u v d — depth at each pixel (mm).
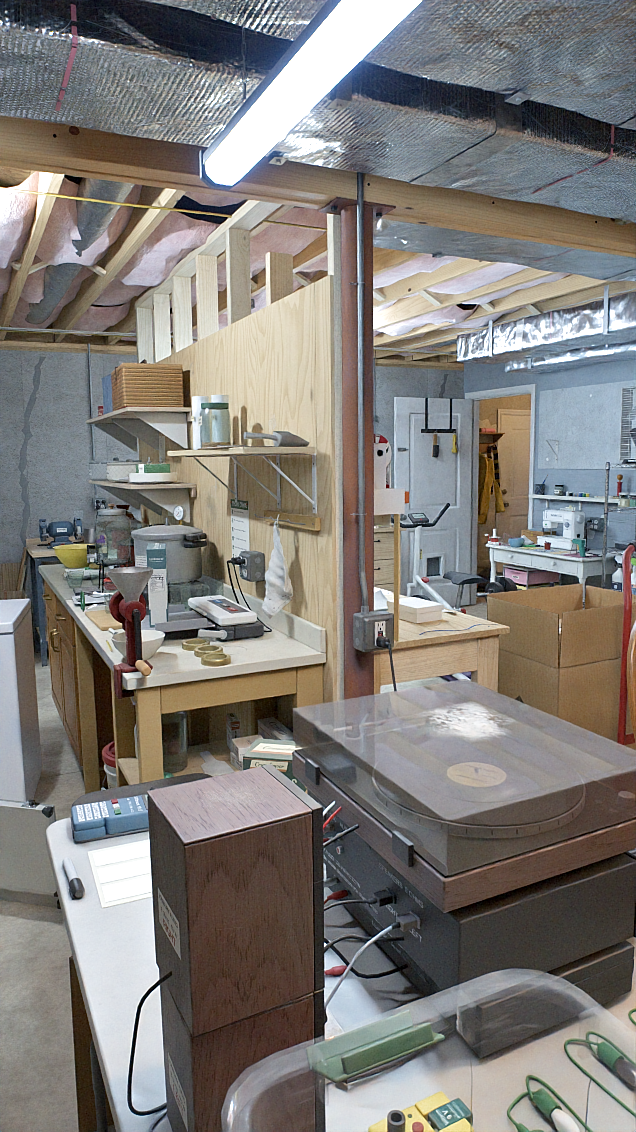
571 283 4140
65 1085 1754
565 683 2610
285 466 2462
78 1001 1486
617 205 2030
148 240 3210
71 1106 1694
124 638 2270
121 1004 1018
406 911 972
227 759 2421
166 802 750
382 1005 1012
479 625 2609
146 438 3851
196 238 3069
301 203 1994
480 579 4651
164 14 1251
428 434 7053
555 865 915
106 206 2734
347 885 1128
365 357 2050
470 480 7319
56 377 5721
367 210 2002
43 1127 1637
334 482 2170
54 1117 1663
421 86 1474
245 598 2843
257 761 1500
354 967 1091
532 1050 927
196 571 3088
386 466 2342
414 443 6998
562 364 5779
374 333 5792
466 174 1805
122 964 1101
